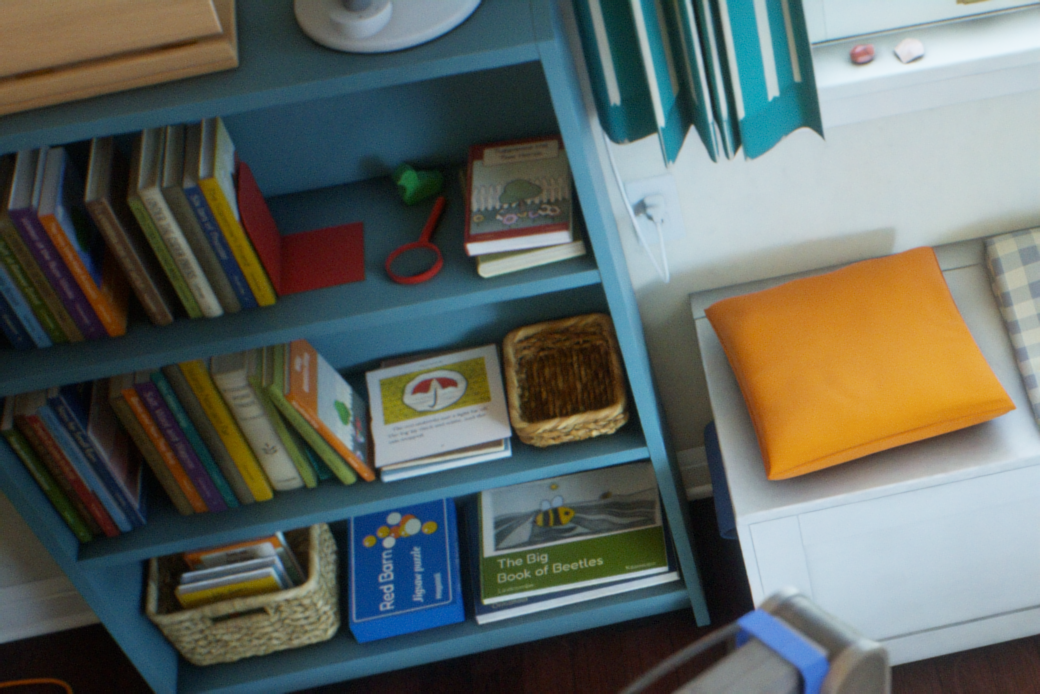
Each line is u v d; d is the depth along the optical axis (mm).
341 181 2287
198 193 1997
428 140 2269
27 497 2231
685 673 2716
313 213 2252
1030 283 2523
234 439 2297
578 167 2024
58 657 2799
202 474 2327
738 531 2362
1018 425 2401
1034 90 2462
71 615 2831
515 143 2246
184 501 2365
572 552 2700
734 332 2423
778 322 2411
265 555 2615
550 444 2429
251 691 2709
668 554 2707
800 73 2142
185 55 1853
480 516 2758
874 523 2417
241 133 2197
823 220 2560
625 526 2729
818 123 2175
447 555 2695
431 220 2212
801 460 2296
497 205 2168
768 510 2327
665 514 2760
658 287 2588
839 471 2364
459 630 2664
